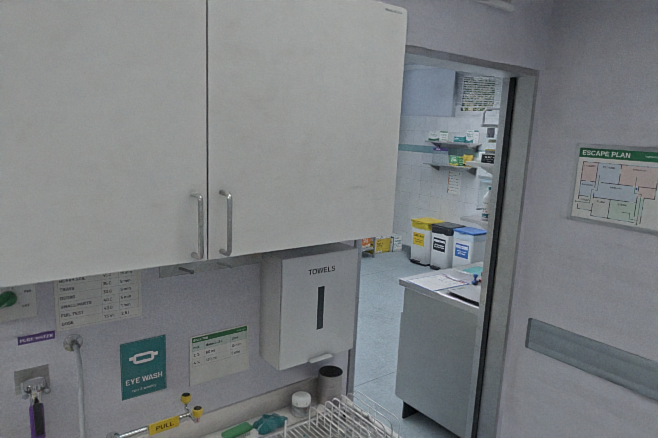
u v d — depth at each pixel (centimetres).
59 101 83.3
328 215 123.1
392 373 373.1
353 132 123.4
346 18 116.1
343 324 157.2
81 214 88.4
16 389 113.8
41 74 81.0
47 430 120.0
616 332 207.9
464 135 644.7
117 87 88.4
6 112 79.1
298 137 113.7
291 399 163.7
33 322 113.9
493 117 617.3
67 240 87.8
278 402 160.6
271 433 145.4
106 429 128.9
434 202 693.7
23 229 83.3
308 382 167.0
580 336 218.5
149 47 90.5
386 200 134.6
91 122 86.8
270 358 148.5
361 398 336.7
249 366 153.0
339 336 157.0
